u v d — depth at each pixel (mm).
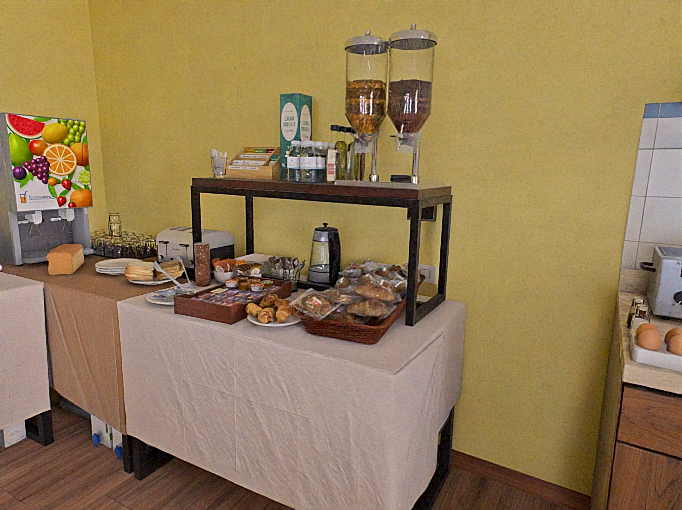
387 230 1976
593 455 1705
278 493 1458
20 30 2425
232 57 2248
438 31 1745
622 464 1034
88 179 2413
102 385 1872
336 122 2019
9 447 2067
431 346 1436
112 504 1737
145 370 1707
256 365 1422
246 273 1957
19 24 2418
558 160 1610
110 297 1776
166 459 1961
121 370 1792
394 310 1440
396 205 1491
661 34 1423
